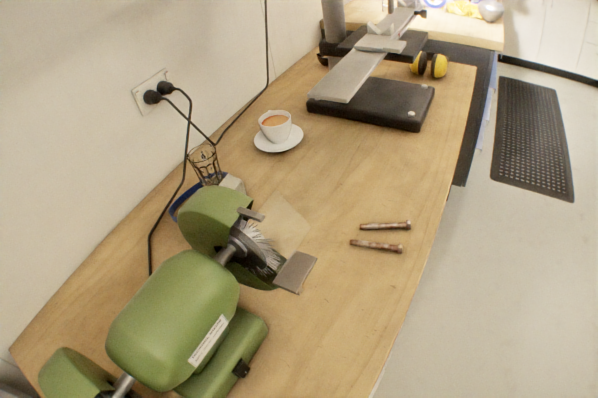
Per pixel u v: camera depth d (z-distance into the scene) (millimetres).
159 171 858
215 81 939
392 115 845
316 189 752
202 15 812
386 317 519
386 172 756
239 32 956
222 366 446
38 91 521
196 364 387
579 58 2168
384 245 604
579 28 1996
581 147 1775
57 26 506
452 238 1510
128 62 677
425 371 1110
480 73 1129
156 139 819
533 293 1217
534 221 1473
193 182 837
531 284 1248
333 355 489
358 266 597
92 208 705
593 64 2111
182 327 373
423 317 1269
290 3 1128
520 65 2629
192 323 381
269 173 815
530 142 1875
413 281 555
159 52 740
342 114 918
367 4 1452
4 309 543
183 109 868
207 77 906
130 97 713
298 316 547
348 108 898
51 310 615
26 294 588
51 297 640
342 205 707
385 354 475
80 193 668
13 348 550
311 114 973
